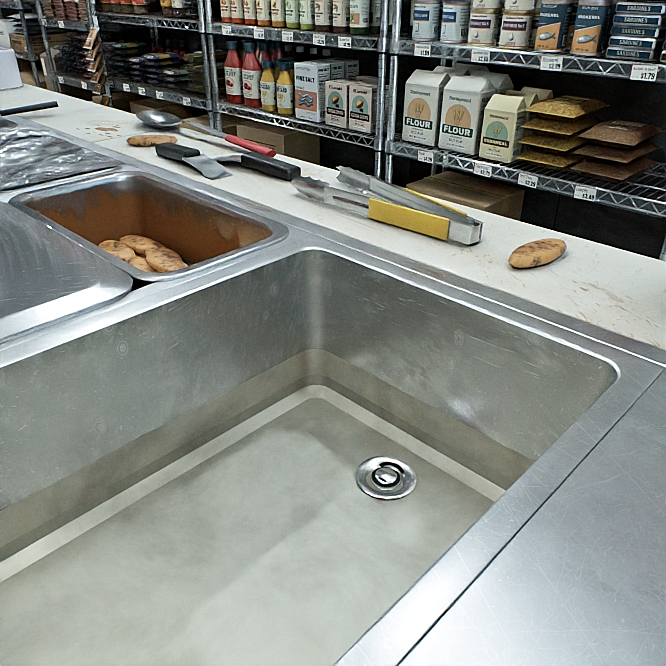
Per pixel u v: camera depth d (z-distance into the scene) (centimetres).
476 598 25.8
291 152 244.5
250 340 57.4
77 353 44.8
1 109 114.8
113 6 279.7
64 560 46.8
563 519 29.5
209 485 53.7
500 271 53.6
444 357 52.3
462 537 28.6
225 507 51.5
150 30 316.2
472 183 203.3
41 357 42.9
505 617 25.0
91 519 50.0
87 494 50.0
